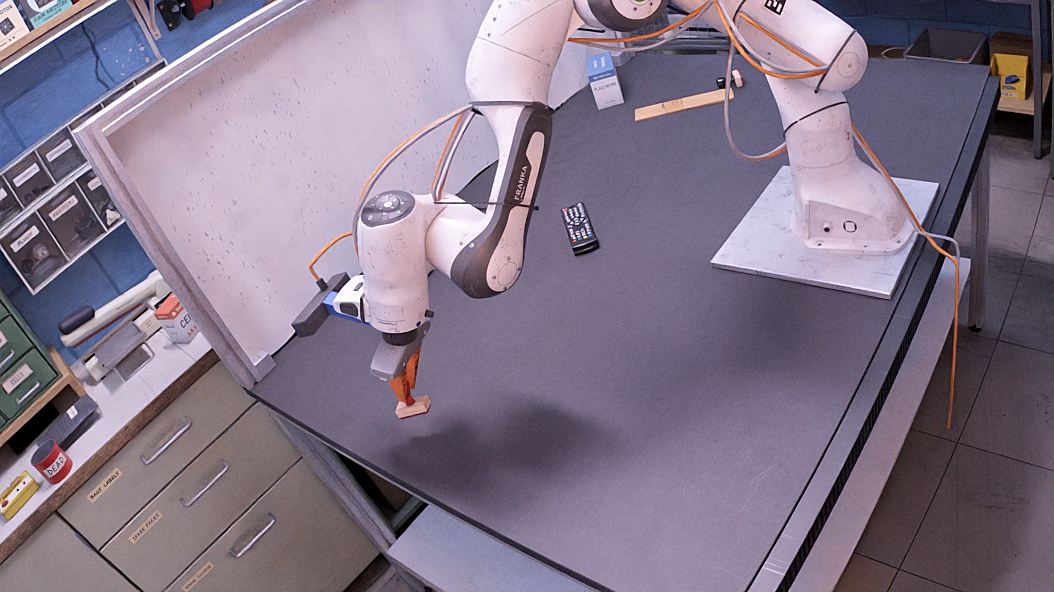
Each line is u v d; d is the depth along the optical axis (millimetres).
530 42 886
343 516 1850
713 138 1620
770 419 969
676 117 1759
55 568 1293
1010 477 1574
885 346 998
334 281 1080
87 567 1349
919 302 1041
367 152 1597
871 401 934
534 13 876
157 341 1610
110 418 1413
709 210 1402
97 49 1582
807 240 1199
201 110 1291
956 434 1735
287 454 1694
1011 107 2416
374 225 899
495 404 1171
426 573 1670
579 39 1006
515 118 896
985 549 1463
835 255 1162
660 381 1094
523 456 1064
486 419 1150
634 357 1153
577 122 1915
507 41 885
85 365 1542
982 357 1886
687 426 1009
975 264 1826
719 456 950
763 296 1164
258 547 1674
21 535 1223
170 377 1457
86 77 1579
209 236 1356
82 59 1559
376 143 1612
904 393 1619
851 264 1132
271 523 1649
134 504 1420
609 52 1974
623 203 1522
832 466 879
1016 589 1356
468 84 927
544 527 952
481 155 1856
